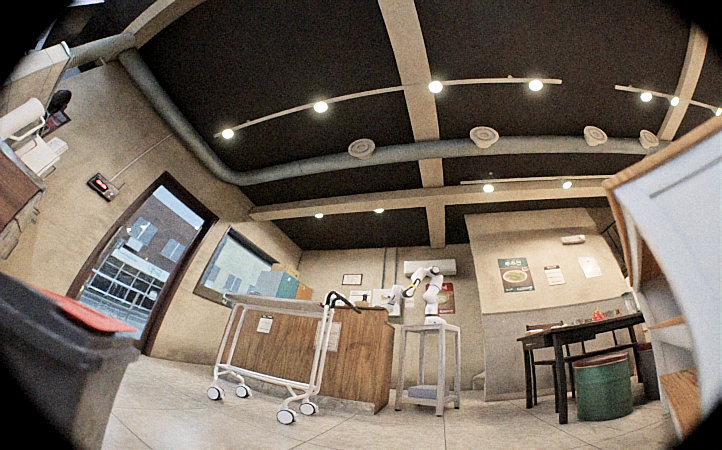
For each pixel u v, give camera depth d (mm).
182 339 1802
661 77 882
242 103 1862
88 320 197
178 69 1417
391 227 3621
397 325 3131
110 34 743
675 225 199
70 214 968
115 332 288
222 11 981
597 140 1495
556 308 1945
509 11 932
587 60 1095
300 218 3596
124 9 576
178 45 1185
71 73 721
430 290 2090
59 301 181
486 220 3016
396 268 3792
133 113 1409
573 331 1016
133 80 1275
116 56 929
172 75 1463
